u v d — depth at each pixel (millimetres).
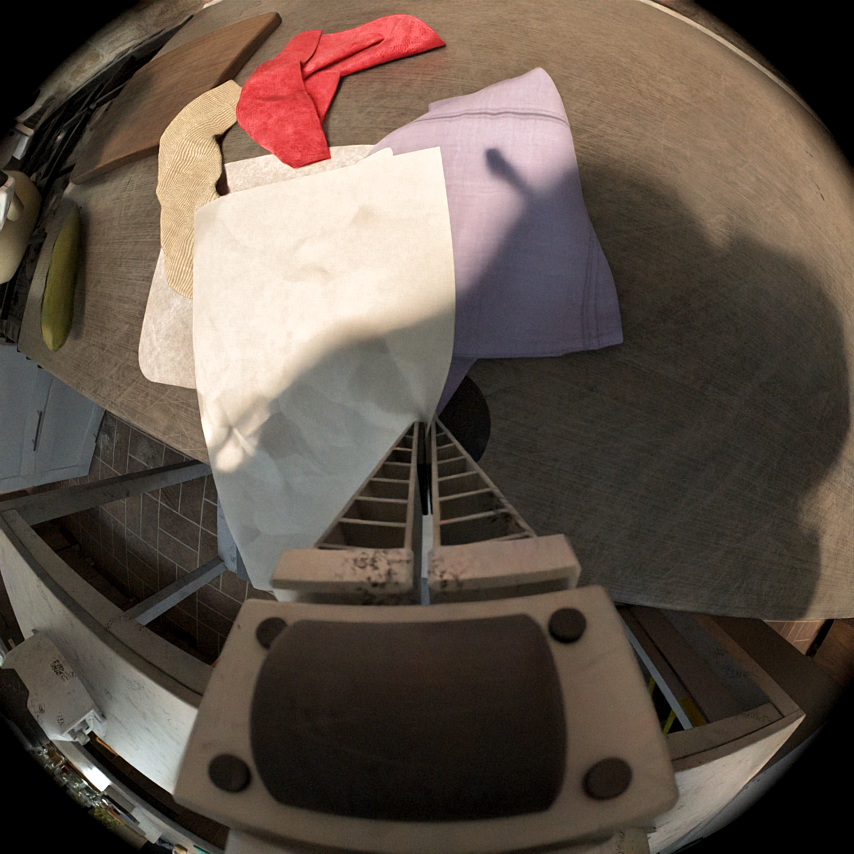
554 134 109
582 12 124
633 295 148
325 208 138
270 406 148
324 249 138
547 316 146
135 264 188
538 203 120
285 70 135
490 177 124
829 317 119
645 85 129
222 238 139
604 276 145
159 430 189
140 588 1321
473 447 157
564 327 149
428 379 128
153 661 199
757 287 133
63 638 206
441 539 82
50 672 180
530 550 64
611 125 139
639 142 137
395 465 109
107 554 1351
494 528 84
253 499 157
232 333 143
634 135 137
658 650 734
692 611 151
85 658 198
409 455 117
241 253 139
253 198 138
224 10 168
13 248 196
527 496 161
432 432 127
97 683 201
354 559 67
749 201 126
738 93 108
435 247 126
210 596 1241
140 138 168
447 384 152
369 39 144
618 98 135
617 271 148
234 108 165
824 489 128
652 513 152
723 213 132
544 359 156
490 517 82
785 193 116
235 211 138
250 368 145
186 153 166
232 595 1220
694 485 148
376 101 157
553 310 145
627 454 153
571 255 132
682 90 123
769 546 139
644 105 132
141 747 205
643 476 152
